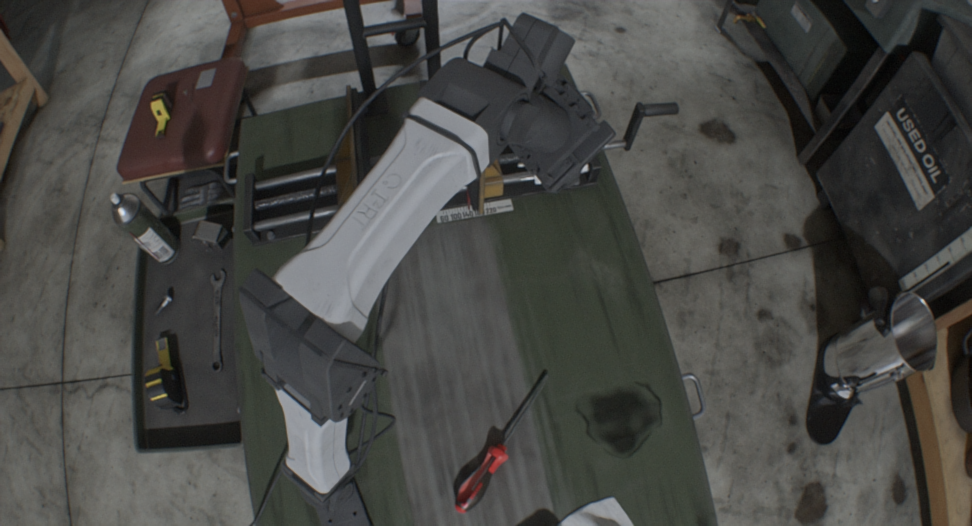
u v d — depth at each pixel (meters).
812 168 1.613
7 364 1.239
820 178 1.493
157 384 0.709
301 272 0.338
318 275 0.337
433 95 0.382
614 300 0.807
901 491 1.104
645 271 0.828
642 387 0.748
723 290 1.407
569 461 0.702
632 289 0.815
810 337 1.342
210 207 0.896
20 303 1.342
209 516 1.115
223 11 1.952
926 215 1.012
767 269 1.437
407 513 0.668
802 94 1.568
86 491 1.097
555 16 1.889
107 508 1.085
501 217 0.866
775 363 1.311
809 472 1.168
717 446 1.218
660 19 1.917
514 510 0.672
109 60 1.868
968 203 0.835
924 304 0.988
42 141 1.671
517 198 0.882
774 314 1.375
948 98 0.840
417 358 0.765
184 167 1.124
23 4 2.348
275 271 0.821
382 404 0.735
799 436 1.216
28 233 1.468
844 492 1.130
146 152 1.102
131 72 1.812
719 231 1.489
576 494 0.682
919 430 1.077
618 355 0.769
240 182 0.895
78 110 1.735
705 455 1.209
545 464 0.701
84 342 1.299
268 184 0.851
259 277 0.335
